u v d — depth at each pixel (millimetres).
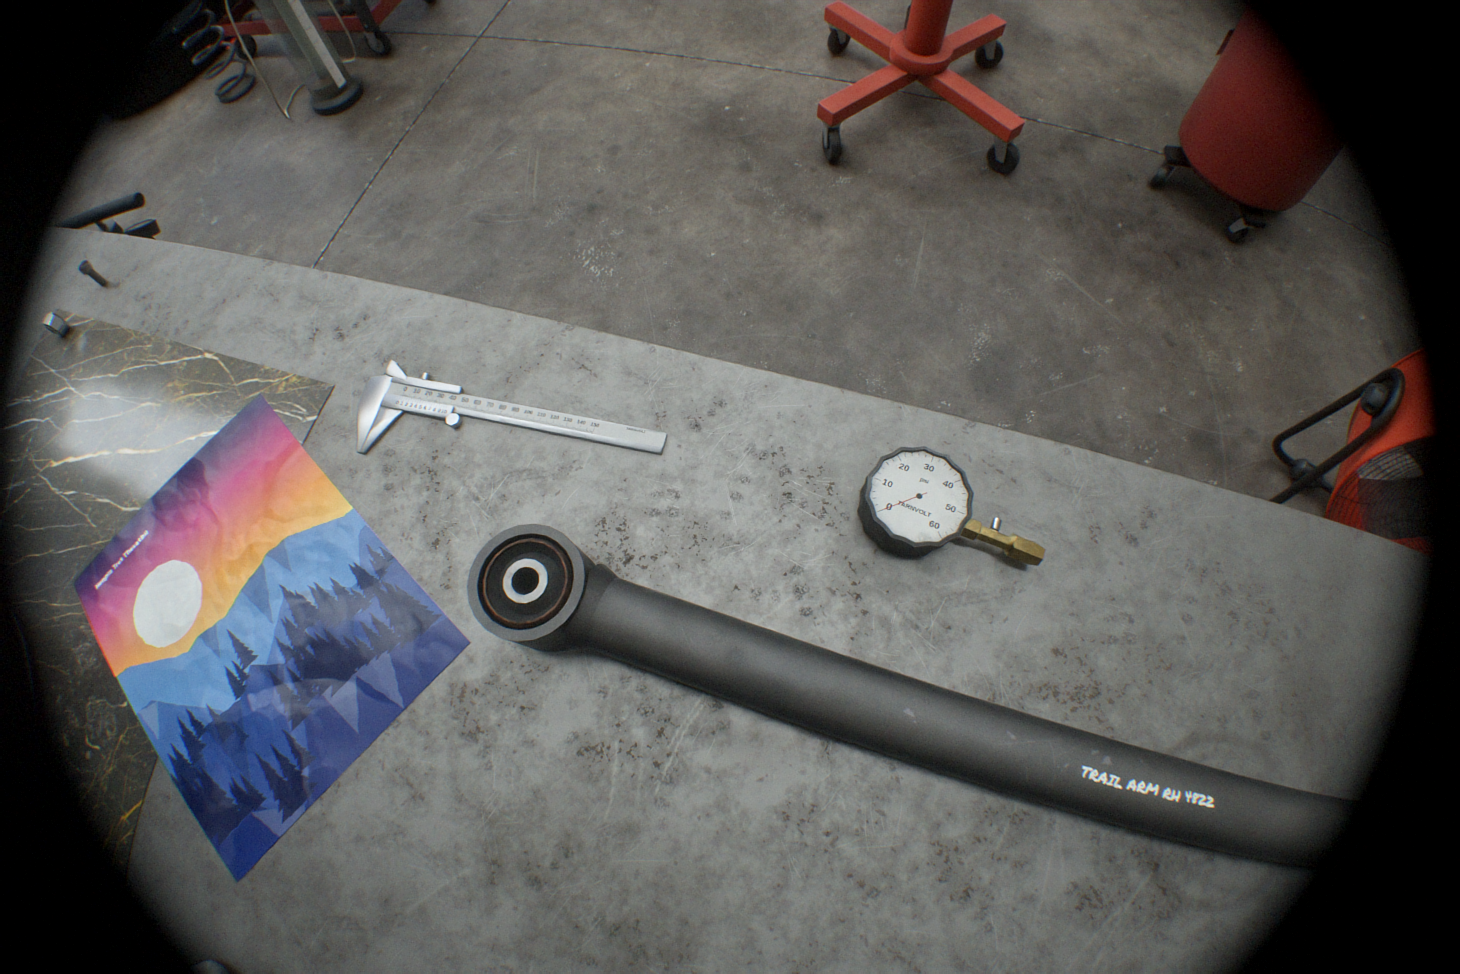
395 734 368
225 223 1776
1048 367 1444
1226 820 282
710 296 1561
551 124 1825
